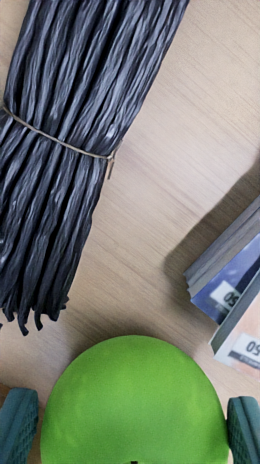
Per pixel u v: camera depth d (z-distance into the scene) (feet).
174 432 0.528
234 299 0.612
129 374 0.558
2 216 0.567
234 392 0.787
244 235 0.622
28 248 0.569
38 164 0.516
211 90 0.650
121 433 0.524
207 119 0.661
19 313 0.571
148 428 0.524
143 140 0.670
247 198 0.693
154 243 0.714
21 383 0.786
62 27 0.477
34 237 0.544
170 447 0.526
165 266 0.724
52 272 0.570
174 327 0.754
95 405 0.540
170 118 0.661
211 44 0.633
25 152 0.518
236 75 0.644
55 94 0.495
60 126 0.521
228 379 0.780
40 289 0.576
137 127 0.665
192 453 0.533
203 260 0.697
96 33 0.483
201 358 0.769
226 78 0.645
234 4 0.619
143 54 0.505
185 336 0.758
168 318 0.749
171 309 0.745
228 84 0.647
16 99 0.553
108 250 0.718
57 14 0.509
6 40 0.634
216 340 0.612
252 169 0.680
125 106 0.528
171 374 0.568
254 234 0.598
